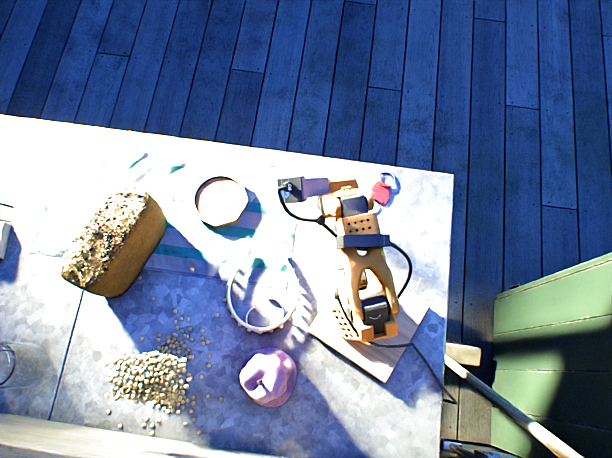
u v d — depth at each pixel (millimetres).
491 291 1715
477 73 1989
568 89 1975
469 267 1740
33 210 877
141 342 810
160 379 654
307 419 779
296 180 635
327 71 1977
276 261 856
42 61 1968
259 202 889
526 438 1303
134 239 753
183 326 820
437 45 2027
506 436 1427
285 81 1959
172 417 776
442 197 900
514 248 1765
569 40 2049
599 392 1014
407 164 1858
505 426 1443
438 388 797
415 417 783
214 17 2048
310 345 814
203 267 850
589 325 1086
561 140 1903
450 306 1696
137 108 1909
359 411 784
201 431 769
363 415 782
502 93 1962
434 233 878
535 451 1245
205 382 793
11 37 2001
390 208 891
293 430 774
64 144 917
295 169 910
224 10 2060
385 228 879
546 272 1740
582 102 1958
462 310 1707
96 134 925
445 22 2064
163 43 2004
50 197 884
